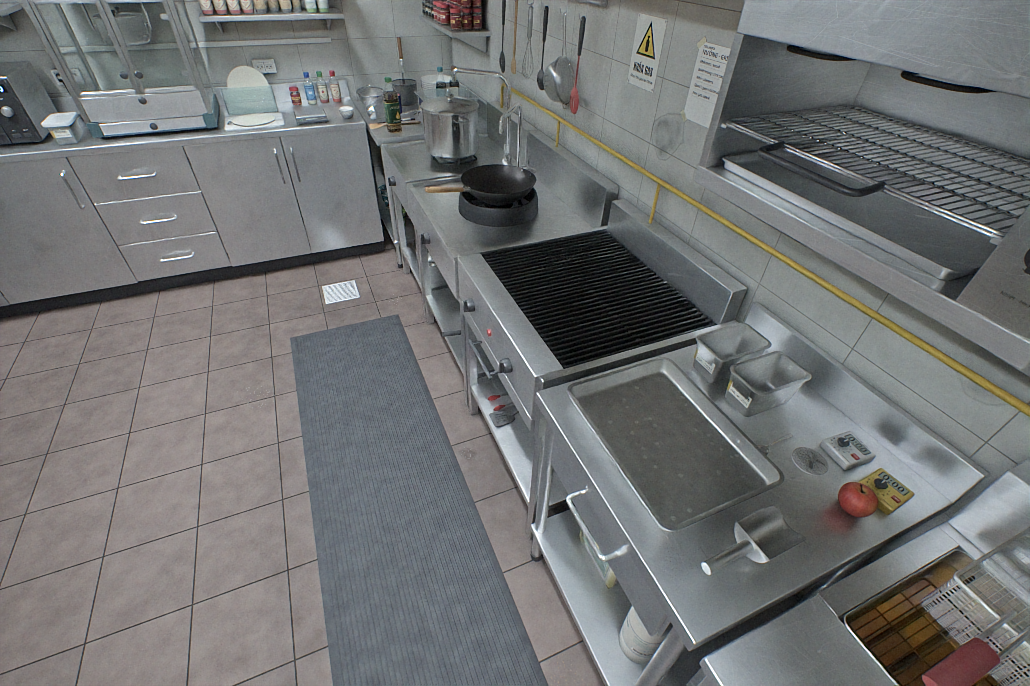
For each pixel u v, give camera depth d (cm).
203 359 250.1
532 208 202.1
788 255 125.5
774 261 129.9
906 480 105.4
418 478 199.0
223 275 305.0
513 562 174.4
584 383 119.9
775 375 124.1
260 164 268.8
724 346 132.5
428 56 320.7
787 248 125.3
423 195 219.8
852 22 65.0
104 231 258.8
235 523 182.7
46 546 174.0
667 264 161.6
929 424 103.7
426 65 323.5
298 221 296.0
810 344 124.2
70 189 238.6
